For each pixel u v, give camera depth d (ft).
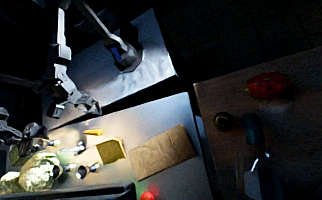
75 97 1.843
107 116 2.441
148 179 1.984
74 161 2.525
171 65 2.637
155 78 2.713
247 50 4.597
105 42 2.552
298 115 1.576
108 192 0.797
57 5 1.698
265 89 1.494
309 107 1.555
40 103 6.706
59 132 2.792
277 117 1.637
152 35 2.916
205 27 5.255
